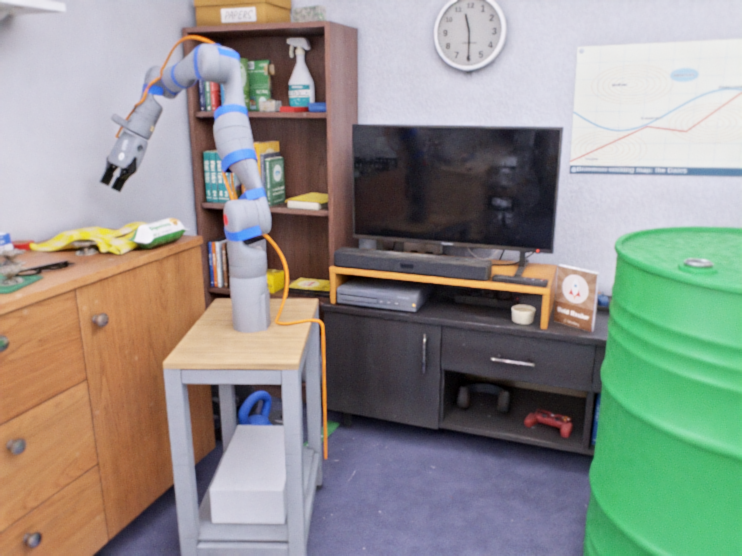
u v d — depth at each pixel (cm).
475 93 221.1
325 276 259.0
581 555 167.7
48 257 159.7
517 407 226.0
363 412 223.0
